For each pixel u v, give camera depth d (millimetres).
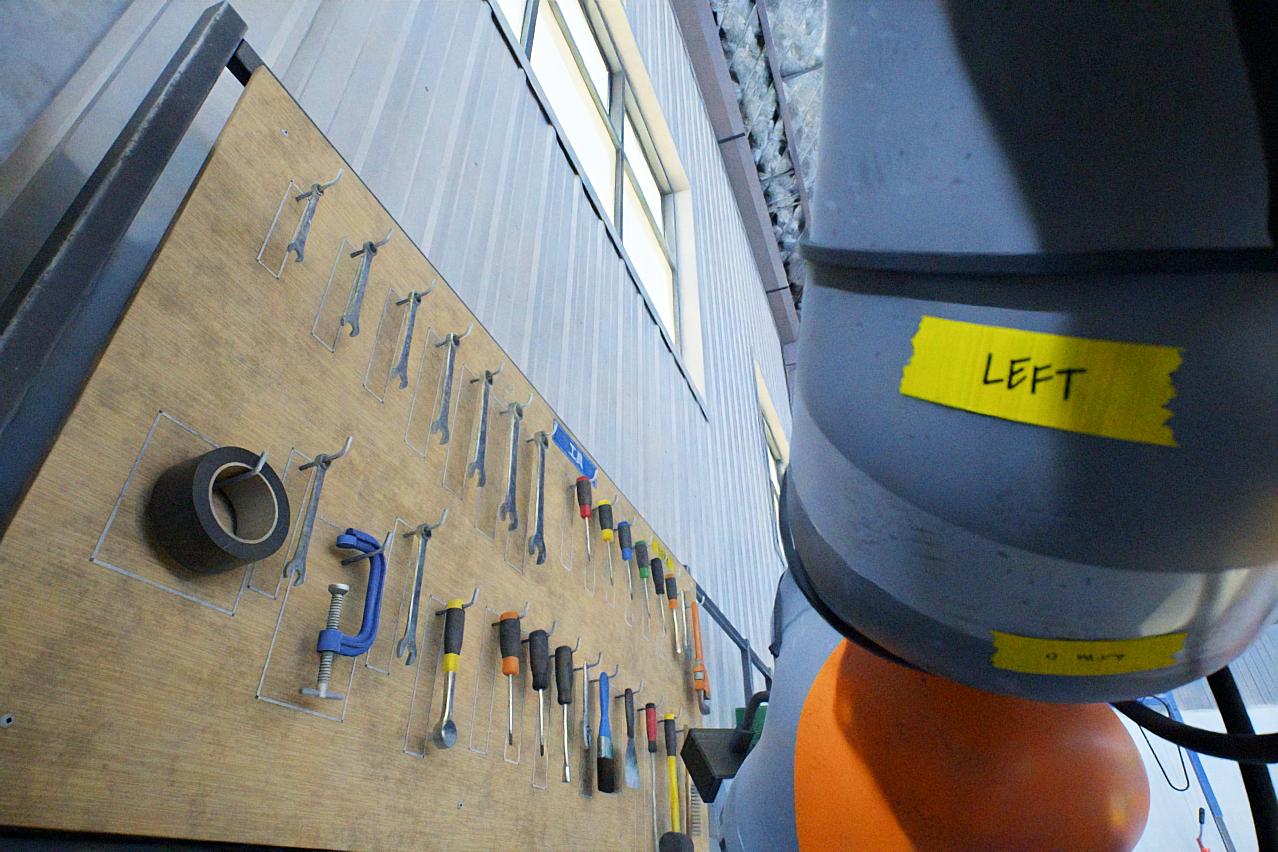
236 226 820
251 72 950
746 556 4425
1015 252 132
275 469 801
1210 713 9726
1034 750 247
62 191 835
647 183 4827
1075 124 133
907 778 261
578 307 2440
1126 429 129
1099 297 128
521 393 1437
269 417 808
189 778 638
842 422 172
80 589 584
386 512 966
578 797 1316
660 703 1665
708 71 6920
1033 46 136
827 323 175
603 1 4127
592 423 2316
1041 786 243
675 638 2070
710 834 2576
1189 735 200
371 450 963
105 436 629
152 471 663
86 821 555
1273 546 137
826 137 177
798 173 8346
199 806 641
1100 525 138
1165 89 131
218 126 1081
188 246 752
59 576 572
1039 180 134
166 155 788
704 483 3661
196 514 626
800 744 304
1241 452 125
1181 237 125
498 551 1224
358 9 1516
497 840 1053
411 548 1001
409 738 918
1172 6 133
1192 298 124
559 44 3485
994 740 249
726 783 436
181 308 729
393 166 1519
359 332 991
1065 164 132
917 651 186
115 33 946
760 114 8007
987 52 139
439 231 1617
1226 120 129
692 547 3207
